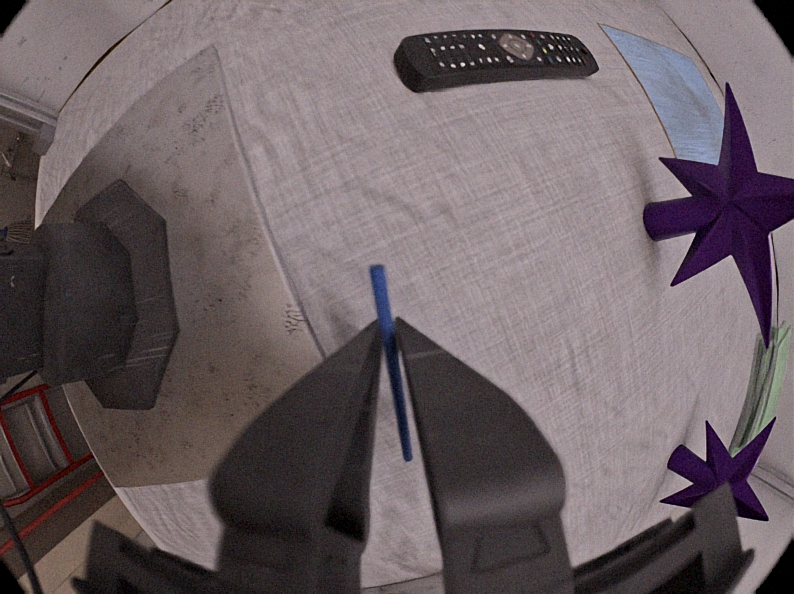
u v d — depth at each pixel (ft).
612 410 0.648
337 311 0.632
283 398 0.200
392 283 0.628
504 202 0.617
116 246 0.516
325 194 0.617
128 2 0.362
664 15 0.519
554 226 0.620
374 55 0.594
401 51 0.533
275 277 0.583
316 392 0.207
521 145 0.608
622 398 0.646
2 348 0.178
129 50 0.568
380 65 0.596
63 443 1.547
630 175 0.608
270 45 0.588
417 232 0.622
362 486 0.222
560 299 0.629
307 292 0.630
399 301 0.631
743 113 0.454
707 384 0.648
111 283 0.475
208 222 0.576
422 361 0.235
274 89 0.600
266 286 0.584
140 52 0.572
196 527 0.681
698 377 0.645
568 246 0.622
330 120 0.606
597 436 0.652
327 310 0.632
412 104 0.604
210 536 0.682
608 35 0.564
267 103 0.602
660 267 0.623
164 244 0.565
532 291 0.629
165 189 0.570
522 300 0.630
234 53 0.588
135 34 0.559
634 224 0.617
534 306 0.631
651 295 0.628
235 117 0.604
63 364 0.325
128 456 0.619
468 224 0.621
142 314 0.559
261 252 0.580
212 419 0.603
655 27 0.542
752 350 0.643
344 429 0.185
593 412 0.647
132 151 0.561
